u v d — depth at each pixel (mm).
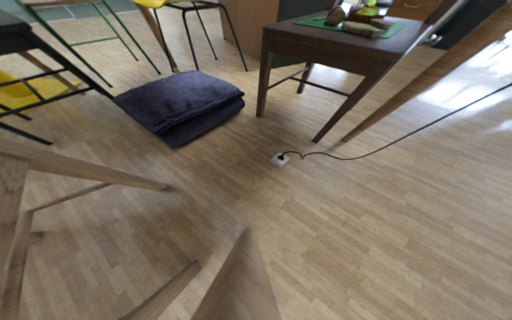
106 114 837
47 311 370
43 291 392
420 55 1374
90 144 702
